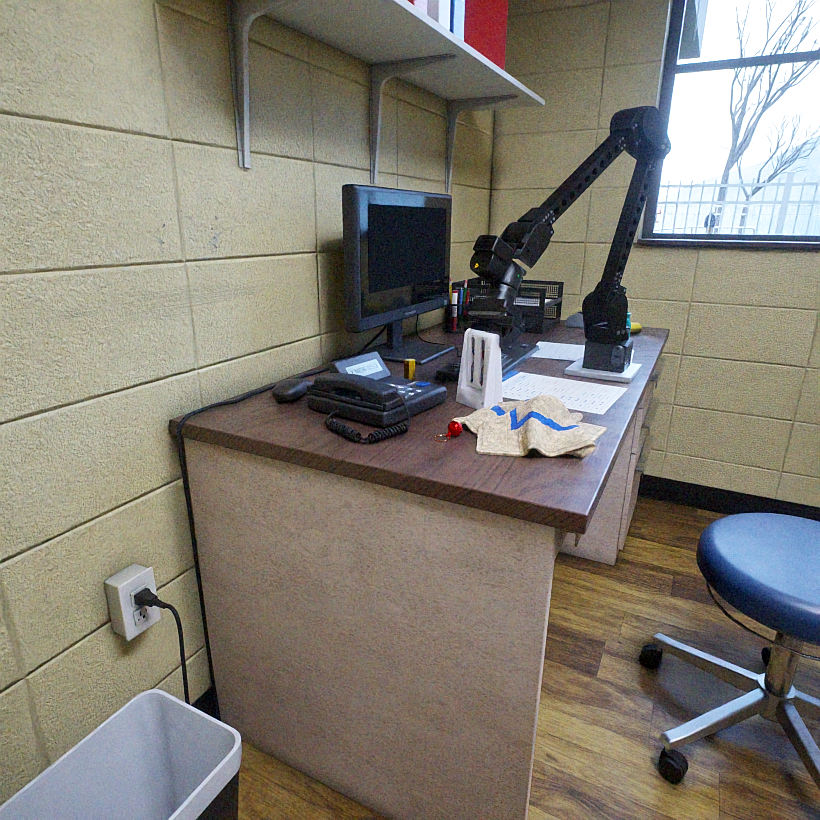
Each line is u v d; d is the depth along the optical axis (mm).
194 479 1073
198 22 978
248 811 1105
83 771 867
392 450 912
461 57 1374
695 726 1176
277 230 1235
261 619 1099
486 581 828
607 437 976
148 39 901
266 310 1243
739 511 2236
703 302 2093
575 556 1962
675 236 2171
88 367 897
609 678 1437
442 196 1611
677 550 2004
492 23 1625
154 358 1004
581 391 1238
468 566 835
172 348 1035
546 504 742
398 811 1071
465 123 2016
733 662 1493
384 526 888
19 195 770
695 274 2079
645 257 2140
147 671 1100
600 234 2190
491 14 1616
